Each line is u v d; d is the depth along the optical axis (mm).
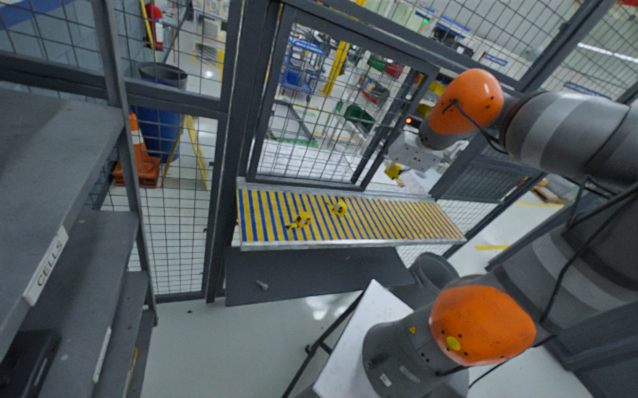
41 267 313
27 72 566
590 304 382
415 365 626
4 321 264
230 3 571
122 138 652
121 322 891
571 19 856
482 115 539
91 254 681
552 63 933
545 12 837
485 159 1269
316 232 867
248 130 813
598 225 355
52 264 335
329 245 861
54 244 337
